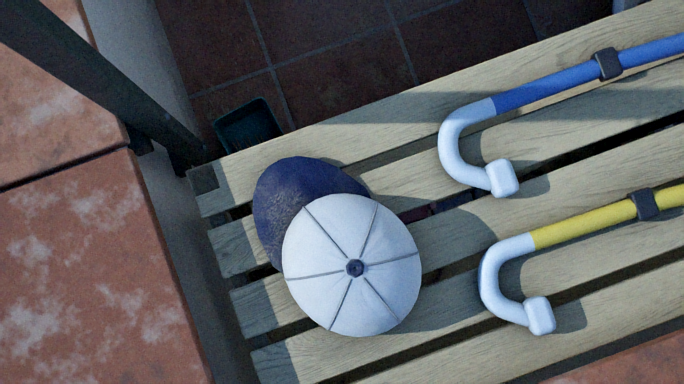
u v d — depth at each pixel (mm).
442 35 2068
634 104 1026
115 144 963
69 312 948
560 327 1006
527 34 2069
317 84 2058
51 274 951
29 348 945
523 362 1003
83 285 950
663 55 1011
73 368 943
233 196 1016
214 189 1016
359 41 2066
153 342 946
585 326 1006
